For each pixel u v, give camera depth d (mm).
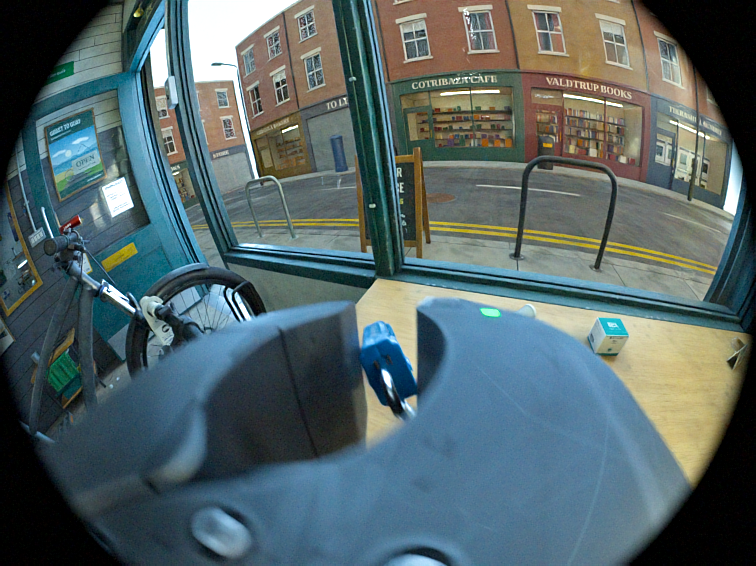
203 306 1711
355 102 425
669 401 168
